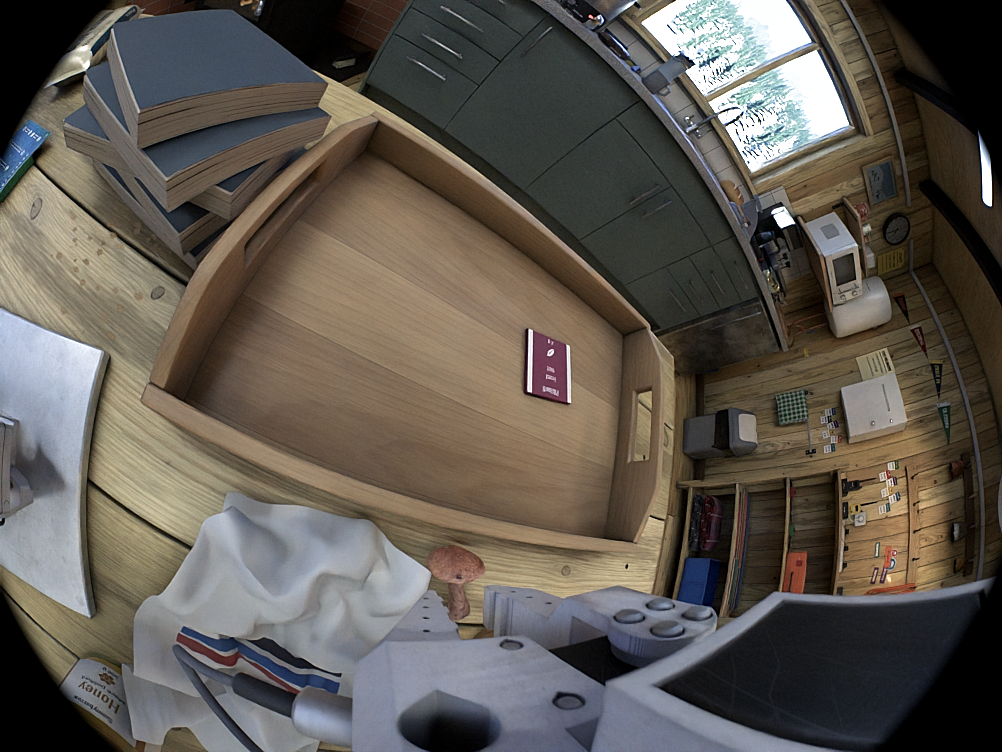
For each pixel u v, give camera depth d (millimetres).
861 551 885
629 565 324
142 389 113
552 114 1032
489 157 1286
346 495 140
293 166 138
